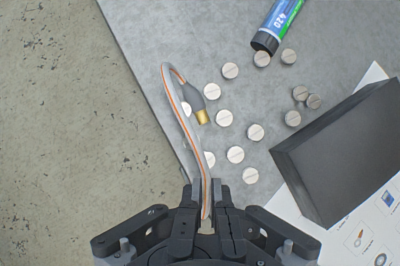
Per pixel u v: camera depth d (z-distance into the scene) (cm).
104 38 117.7
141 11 31.7
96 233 116.4
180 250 15.3
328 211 26.6
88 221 116.2
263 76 32.5
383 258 33.4
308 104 31.3
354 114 27.0
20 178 114.4
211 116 32.1
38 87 115.5
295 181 28.6
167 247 15.5
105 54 117.7
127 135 117.9
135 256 17.3
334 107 32.3
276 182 32.5
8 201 113.7
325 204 26.6
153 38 31.8
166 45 31.9
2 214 113.4
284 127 32.6
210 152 30.5
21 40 115.0
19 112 114.7
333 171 26.7
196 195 22.3
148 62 31.7
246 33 32.5
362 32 33.6
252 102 32.4
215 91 30.6
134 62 31.6
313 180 26.6
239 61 32.4
